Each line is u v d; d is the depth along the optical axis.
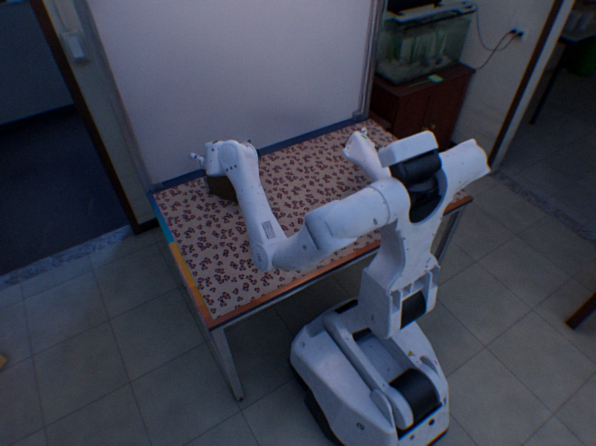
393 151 0.854
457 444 1.623
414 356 1.442
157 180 1.649
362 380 1.447
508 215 2.576
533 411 1.709
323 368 1.480
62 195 2.741
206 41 1.402
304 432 1.665
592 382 1.793
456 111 2.751
